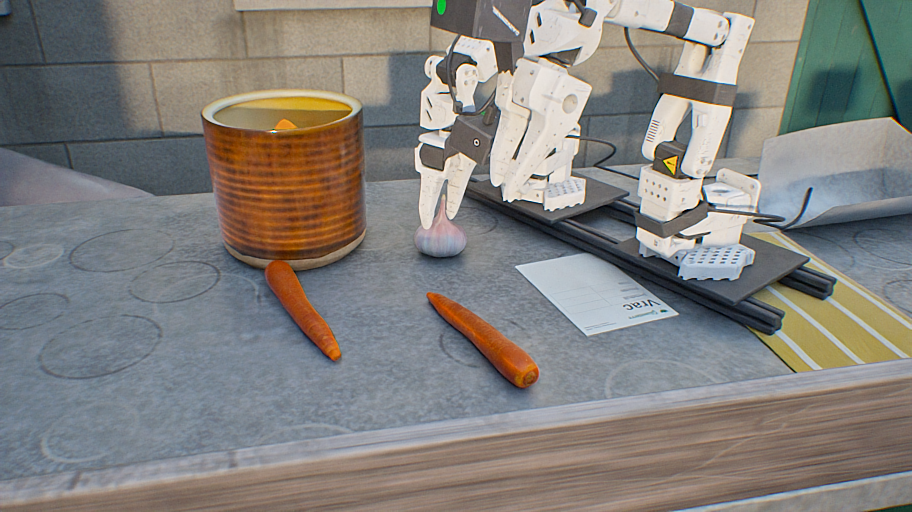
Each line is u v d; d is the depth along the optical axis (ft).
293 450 1.232
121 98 6.088
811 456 1.495
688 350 2.035
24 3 5.611
